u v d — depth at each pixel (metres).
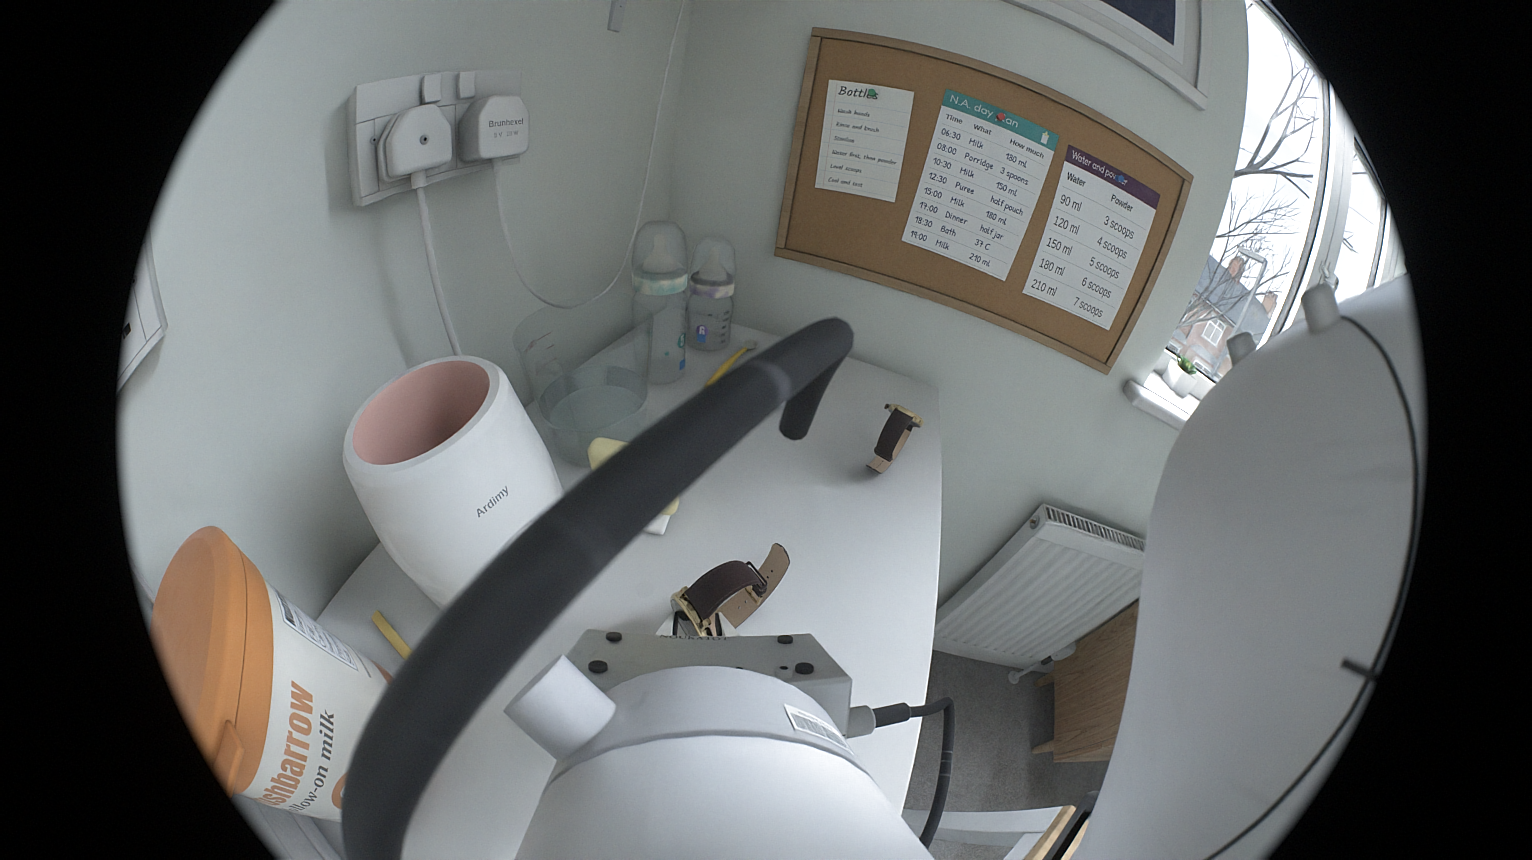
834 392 0.474
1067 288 0.391
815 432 0.409
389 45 0.076
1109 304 0.375
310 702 0.053
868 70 0.322
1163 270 0.319
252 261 0.065
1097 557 0.543
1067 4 0.166
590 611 0.228
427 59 0.113
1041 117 0.282
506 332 0.332
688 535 0.291
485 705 0.158
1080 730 0.590
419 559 0.139
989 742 0.779
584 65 0.252
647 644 0.118
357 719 0.078
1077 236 0.348
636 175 0.421
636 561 0.265
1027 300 0.424
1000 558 0.656
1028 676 0.941
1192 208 0.248
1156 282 0.333
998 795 0.643
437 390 0.188
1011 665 0.968
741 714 0.059
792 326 0.587
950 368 0.536
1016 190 0.350
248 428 0.089
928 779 0.707
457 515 0.144
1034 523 0.570
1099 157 0.277
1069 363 0.457
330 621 0.143
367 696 0.097
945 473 0.650
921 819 0.407
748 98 0.394
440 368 0.182
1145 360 0.398
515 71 0.173
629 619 0.230
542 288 0.359
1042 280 0.400
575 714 0.053
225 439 0.069
